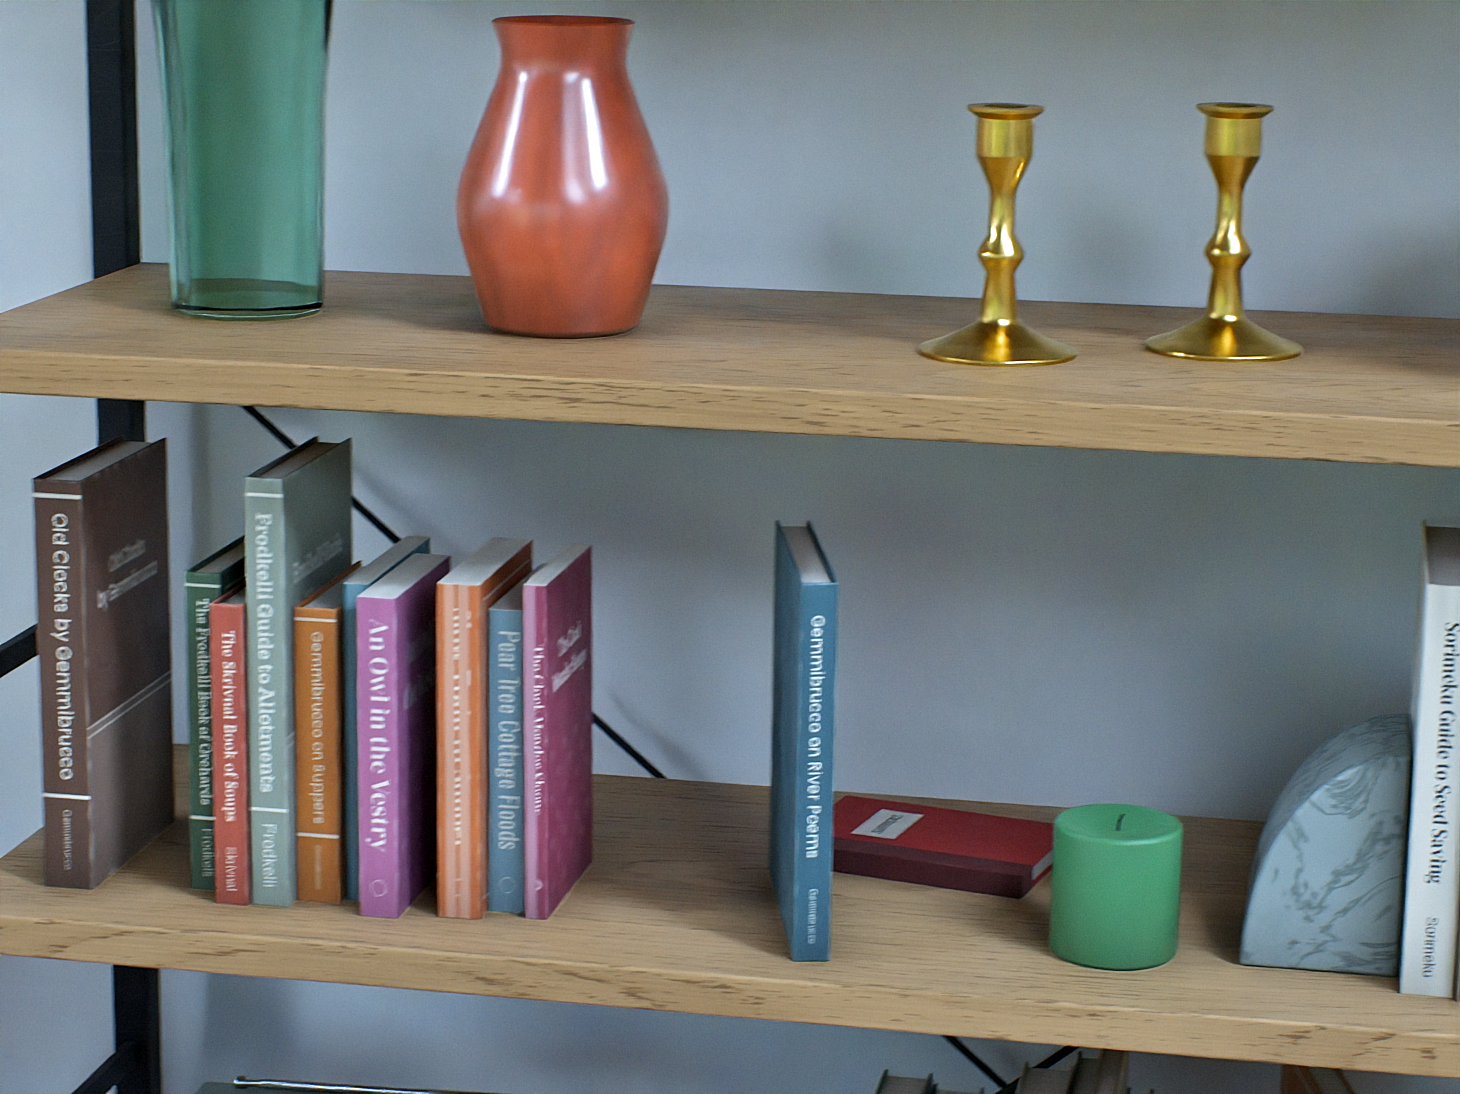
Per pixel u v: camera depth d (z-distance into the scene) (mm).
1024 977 1744
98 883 1867
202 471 2139
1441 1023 1686
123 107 2043
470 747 1798
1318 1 1938
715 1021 2153
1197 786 2055
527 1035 2181
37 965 2241
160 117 2092
